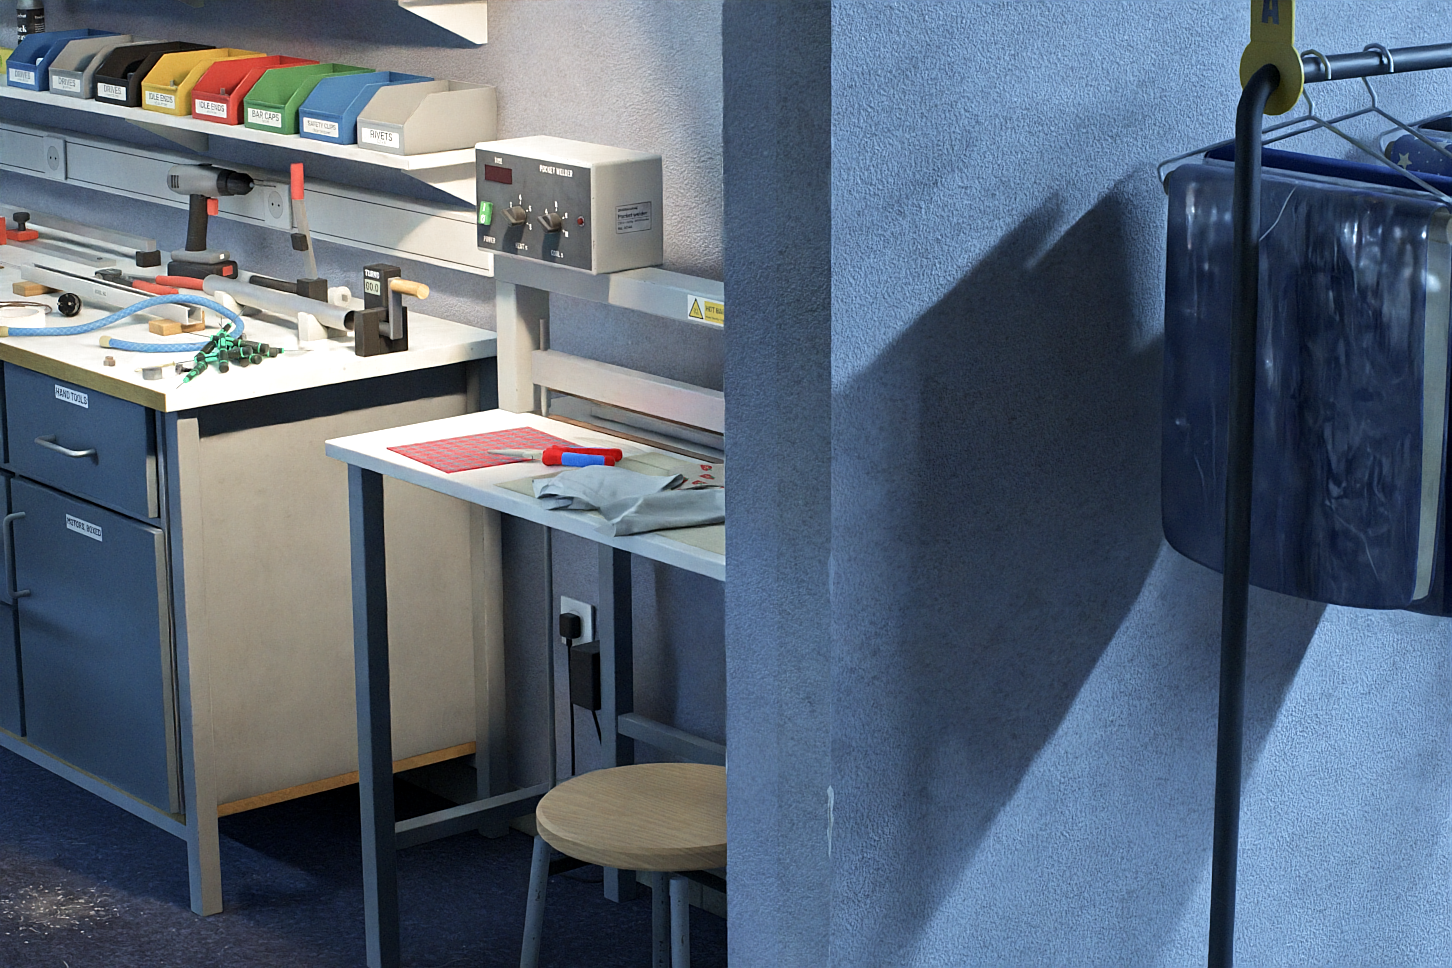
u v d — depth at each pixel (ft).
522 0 18.000
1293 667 13.852
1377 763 14.369
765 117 11.875
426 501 18.529
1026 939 13.061
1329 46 13.294
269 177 19.952
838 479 11.939
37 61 21.223
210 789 17.755
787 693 12.298
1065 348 12.588
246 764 18.049
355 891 18.271
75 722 18.471
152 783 17.881
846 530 12.011
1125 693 13.175
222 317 18.976
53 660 18.557
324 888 18.315
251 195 20.141
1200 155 12.895
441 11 18.061
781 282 11.953
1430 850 14.759
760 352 12.106
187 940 17.543
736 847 12.683
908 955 12.634
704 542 14.587
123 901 18.097
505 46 18.185
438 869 18.611
